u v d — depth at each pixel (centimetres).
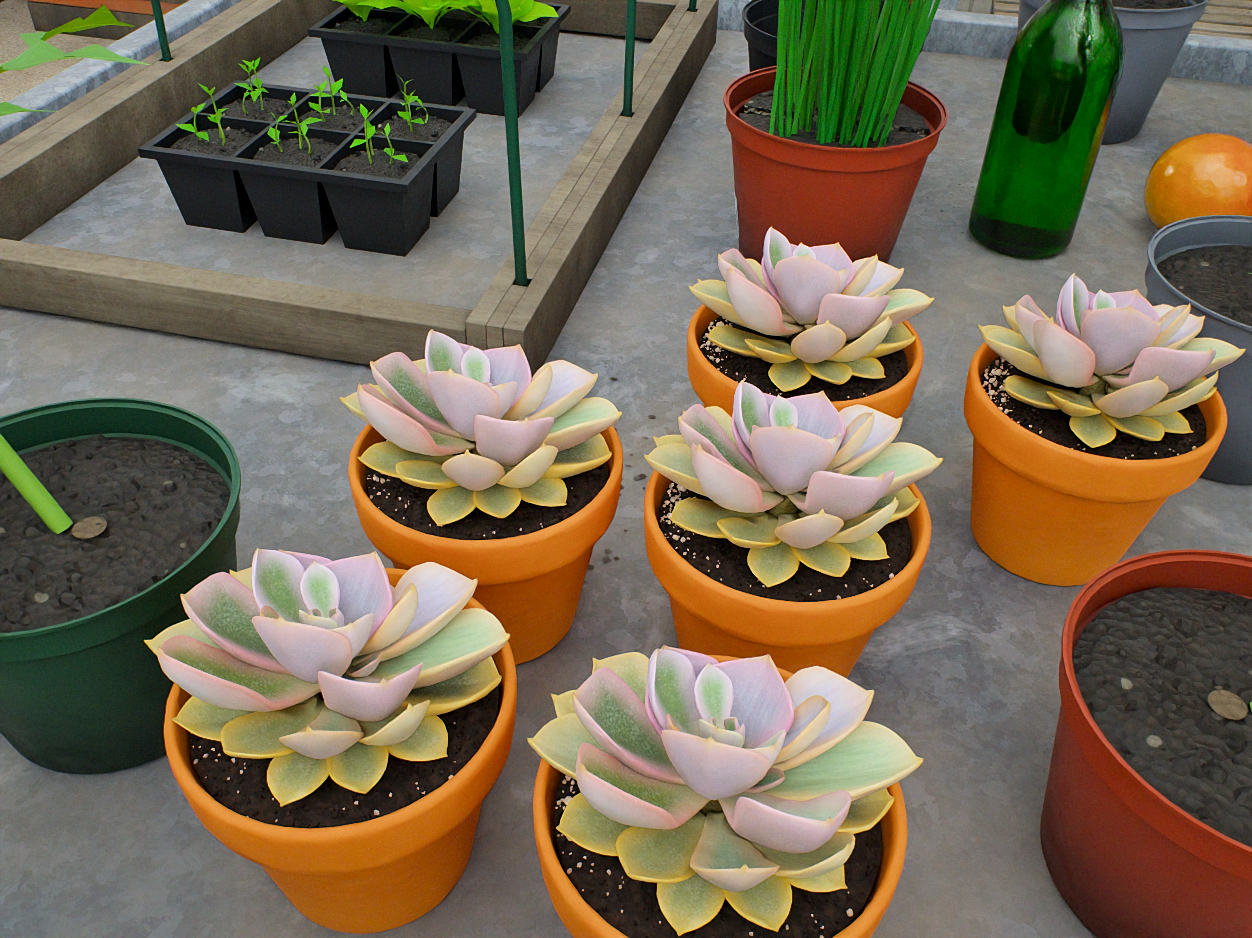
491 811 42.6
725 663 32.0
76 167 80.0
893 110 65.1
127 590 38.9
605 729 31.4
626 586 52.0
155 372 64.3
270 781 32.9
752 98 73.1
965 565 53.7
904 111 72.4
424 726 34.7
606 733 31.0
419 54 92.4
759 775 29.2
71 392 62.6
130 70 88.5
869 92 65.8
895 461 42.2
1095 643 38.0
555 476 43.7
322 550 53.3
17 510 41.7
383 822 31.8
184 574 38.6
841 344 47.8
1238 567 39.9
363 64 94.4
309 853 31.8
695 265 75.7
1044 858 41.6
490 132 92.0
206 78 93.6
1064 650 36.2
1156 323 45.3
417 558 41.7
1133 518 48.9
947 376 66.1
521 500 43.9
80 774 43.4
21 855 40.7
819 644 40.0
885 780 30.1
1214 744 34.9
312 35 92.8
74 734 40.8
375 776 32.5
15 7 330.1
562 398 43.0
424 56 92.5
